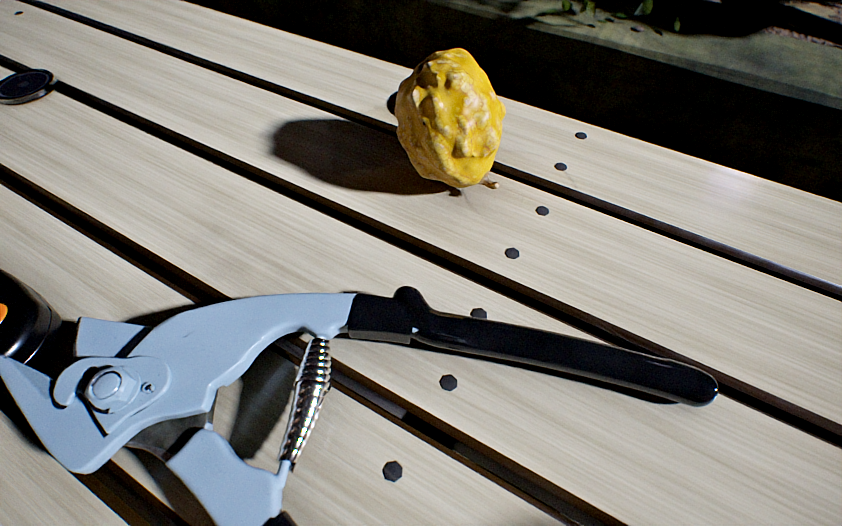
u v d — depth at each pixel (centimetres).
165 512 16.1
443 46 70.3
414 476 16.6
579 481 16.4
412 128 22.2
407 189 26.1
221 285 22.0
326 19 78.5
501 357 18.3
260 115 30.7
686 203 25.3
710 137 59.3
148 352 17.2
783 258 22.8
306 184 26.4
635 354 17.9
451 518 15.8
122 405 15.5
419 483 16.5
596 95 63.2
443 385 18.8
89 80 33.7
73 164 27.7
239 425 17.8
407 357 19.6
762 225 24.3
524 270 22.5
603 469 16.7
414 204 25.3
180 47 36.8
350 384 20.6
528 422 17.8
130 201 25.7
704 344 19.8
